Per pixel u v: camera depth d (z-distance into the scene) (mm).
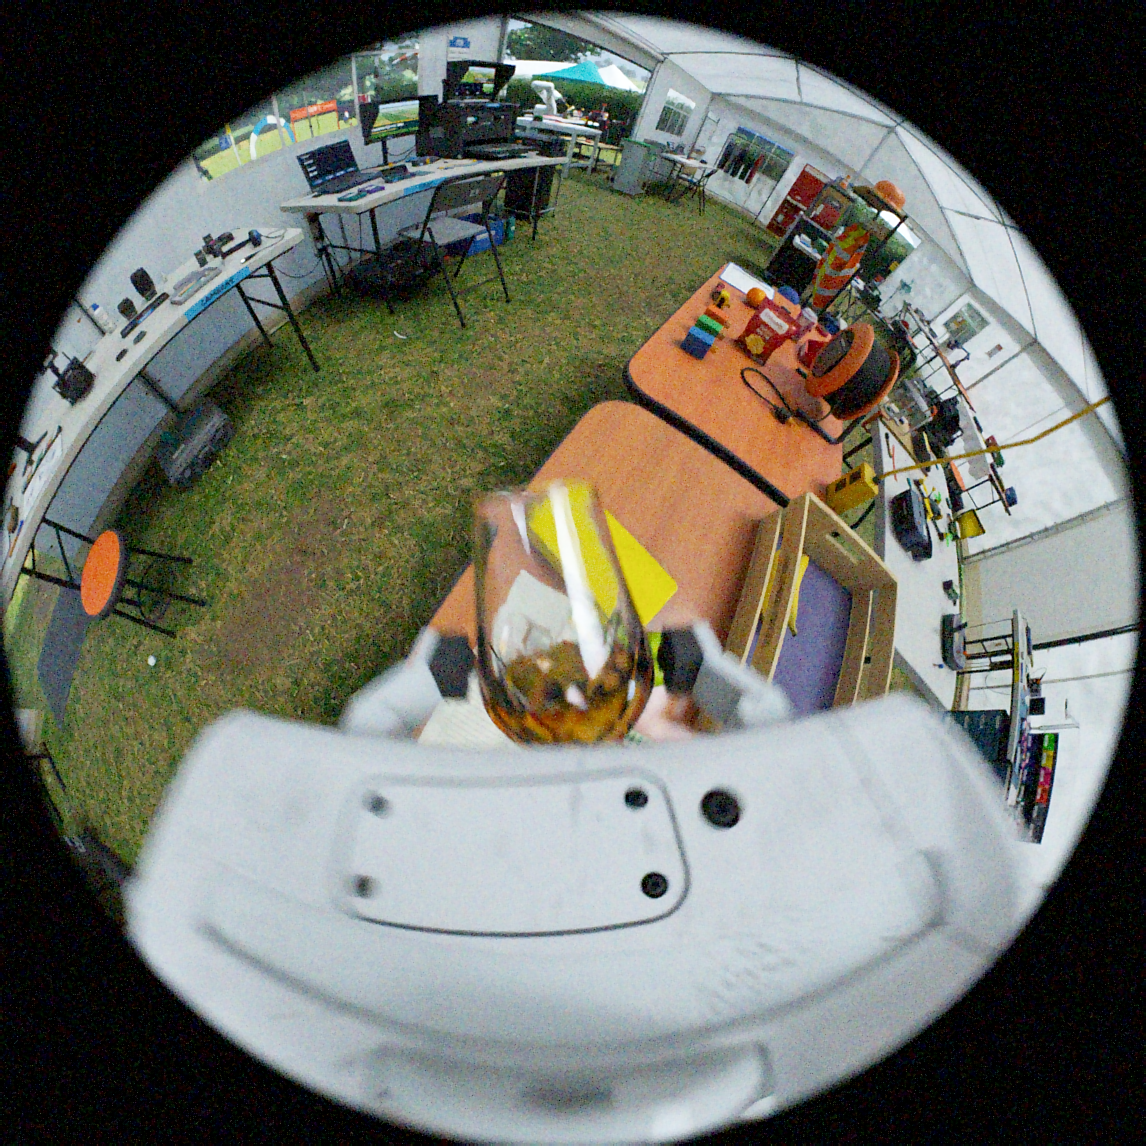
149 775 636
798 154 2106
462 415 1334
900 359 3389
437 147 888
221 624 919
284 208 673
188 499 974
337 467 1170
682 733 446
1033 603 1187
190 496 979
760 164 2585
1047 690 855
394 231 1448
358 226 1201
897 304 3399
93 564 443
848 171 1875
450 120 714
